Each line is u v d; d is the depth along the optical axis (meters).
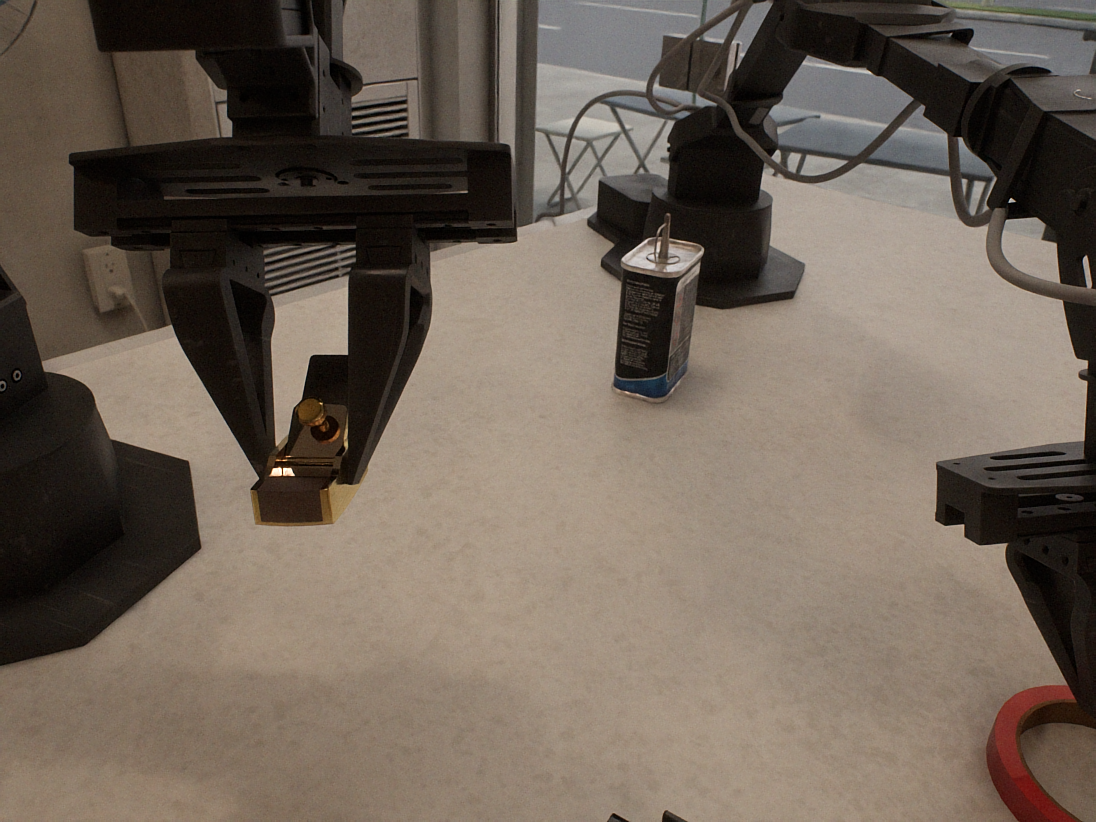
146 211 0.298
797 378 0.724
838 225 1.097
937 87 0.437
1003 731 0.394
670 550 0.521
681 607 0.478
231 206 0.297
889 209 1.167
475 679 0.428
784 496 0.574
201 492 0.555
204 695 0.414
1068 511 0.337
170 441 0.606
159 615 0.459
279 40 0.216
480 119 2.190
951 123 0.426
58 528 0.456
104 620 0.447
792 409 0.677
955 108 0.422
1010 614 0.482
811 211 1.147
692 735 0.403
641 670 0.437
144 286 1.808
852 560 0.519
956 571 0.513
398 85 1.717
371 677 0.427
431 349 0.747
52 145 1.587
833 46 0.531
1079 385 0.731
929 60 0.452
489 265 0.930
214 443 0.606
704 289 0.865
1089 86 0.383
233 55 0.265
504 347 0.756
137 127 1.624
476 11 2.061
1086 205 0.330
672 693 0.425
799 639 0.460
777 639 0.459
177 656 0.434
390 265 0.291
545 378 0.708
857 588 0.497
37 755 0.382
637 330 0.656
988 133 0.410
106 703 0.408
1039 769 0.393
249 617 0.460
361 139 0.281
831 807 0.373
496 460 0.600
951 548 0.532
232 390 0.299
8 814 0.357
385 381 0.297
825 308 0.858
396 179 0.320
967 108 0.412
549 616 0.468
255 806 0.364
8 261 1.602
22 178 1.570
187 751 0.386
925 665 0.447
